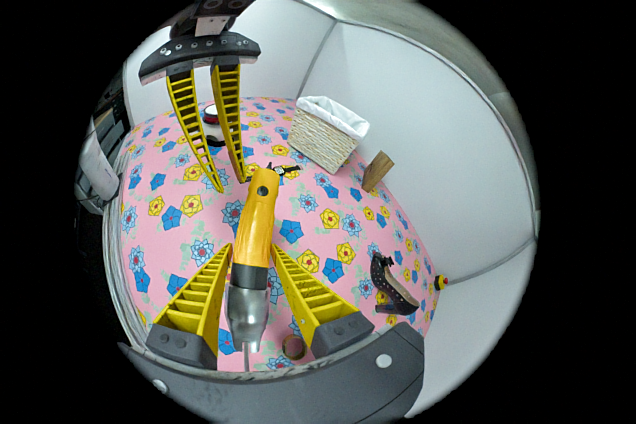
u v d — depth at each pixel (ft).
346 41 1.302
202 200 0.992
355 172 2.059
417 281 1.479
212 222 0.952
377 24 1.264
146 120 0.978
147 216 0.677
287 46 1.478
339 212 1.508
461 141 0.954
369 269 1.288
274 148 1.635
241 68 1.536
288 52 1.630
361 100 1.908
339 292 1.059
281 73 2.076
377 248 1.470
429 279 1.617
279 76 2.129
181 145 1.124
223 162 1.253
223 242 0.921
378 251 1.454
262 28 0.891
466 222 1.204
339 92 2.124
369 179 1.781
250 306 0.310
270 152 1.572
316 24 1.070
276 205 1.257
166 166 0.943
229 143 0.325
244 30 0.792
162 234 0.705
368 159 2.358
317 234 1.270
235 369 0.437
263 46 1.292
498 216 0.637
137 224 0.591
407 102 1.352
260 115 1.951
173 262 0.668
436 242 1.740
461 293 1.070
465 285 1.106
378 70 1.359
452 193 1.336
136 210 0.622
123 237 0.450
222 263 0.277
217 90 0.237
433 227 1.745
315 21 0.986
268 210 0.473
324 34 1.366
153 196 0.769
